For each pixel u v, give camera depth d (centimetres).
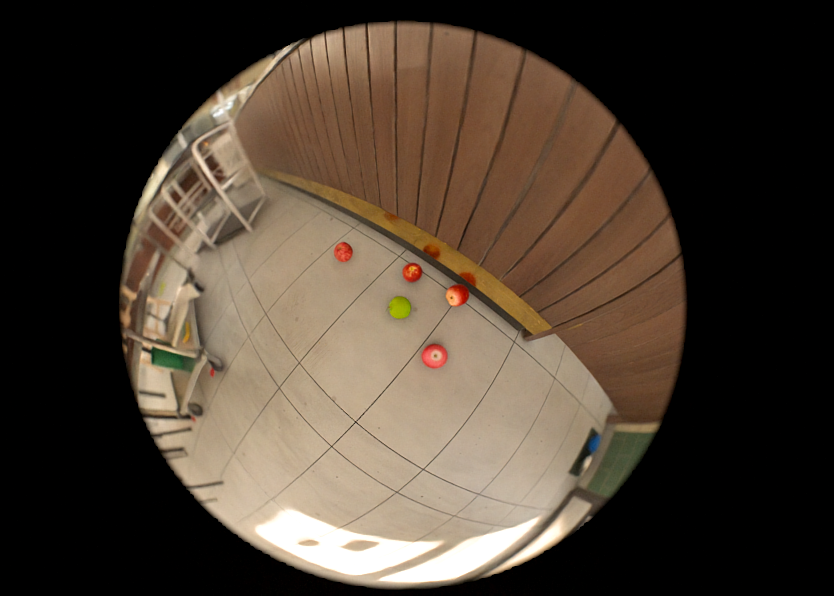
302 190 90.4
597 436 31.7
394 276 67.2
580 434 37.4
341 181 54.4
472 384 52.3
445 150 24.8
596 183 9.6
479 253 42.6
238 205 101.6
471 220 36.1
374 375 53.5
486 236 36.6
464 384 52.4
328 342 57.2
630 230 8.2
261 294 63.9
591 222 14.8
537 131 10.9
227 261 73.0
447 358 50.6
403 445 44.5
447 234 45.4
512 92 7.4
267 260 71.3
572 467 29.4
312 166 55.3
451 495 35.1
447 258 53.6
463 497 34.2
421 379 53.2
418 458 42.5
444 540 22.2
